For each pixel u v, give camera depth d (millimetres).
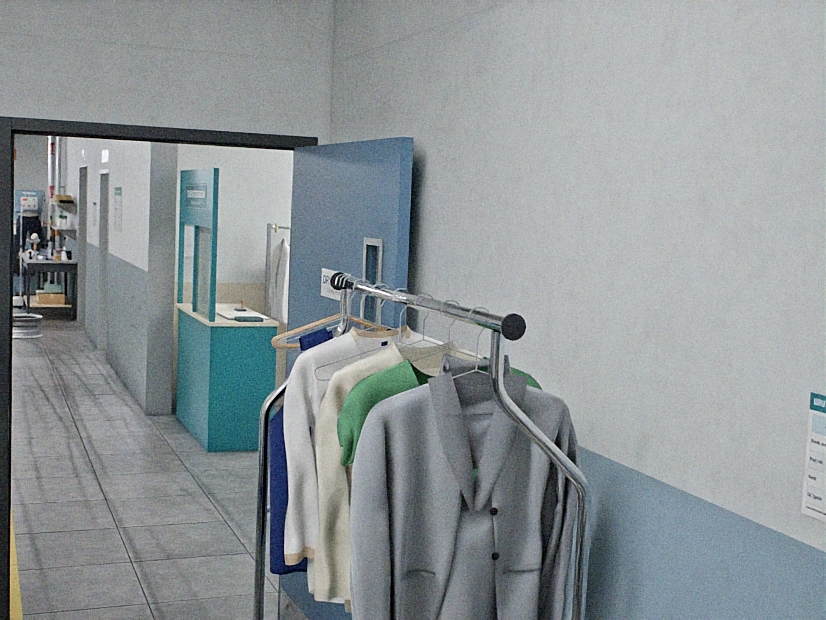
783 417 1941
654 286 2313
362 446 2188
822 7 1858
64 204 15705
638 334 2368
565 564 2363
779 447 1950
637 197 2375
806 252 1890
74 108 4097
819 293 1860
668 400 2264
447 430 2225
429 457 2239
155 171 9082
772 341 1969
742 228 2048
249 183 9708
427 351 2568
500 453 2276
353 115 4181
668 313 2266
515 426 2288
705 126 2155
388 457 2220
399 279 3437
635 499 2375
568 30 2658
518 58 2904
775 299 1962
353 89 4183
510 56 2948
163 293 9208
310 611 4194
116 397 10023
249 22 4298
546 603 2397
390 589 2224
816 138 1869
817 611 1860
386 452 2220
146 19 4157
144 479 7188
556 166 2709
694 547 2179
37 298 15865
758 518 2002
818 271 1863
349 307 3090
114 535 5988
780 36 1955
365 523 2184
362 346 2795
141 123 4190
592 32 2554
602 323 2505
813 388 1872
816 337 1866
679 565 2225
